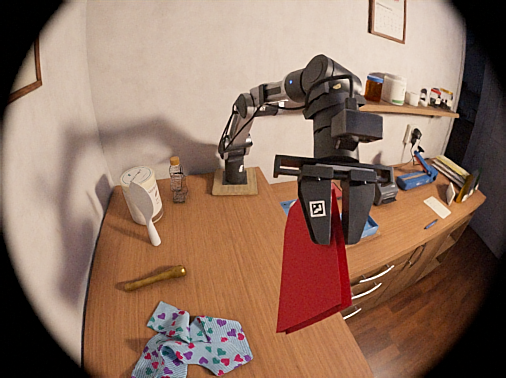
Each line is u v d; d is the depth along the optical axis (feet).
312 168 0.828
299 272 0.892
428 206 2.967
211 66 2.400
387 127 3.577
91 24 1.649
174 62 2.252
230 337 1.293
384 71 2.977
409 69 3.057
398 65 2.971
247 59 2.464
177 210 2.404
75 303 1.197
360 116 0.634
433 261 4.490
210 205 2.496
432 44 2.869
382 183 0.894
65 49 1.328
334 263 0.716
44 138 1.185
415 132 3.573
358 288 2.724
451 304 3.596
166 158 2.835
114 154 2.579
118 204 2.420
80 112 1.842
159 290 1.580
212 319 1.367
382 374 2.671
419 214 2.825
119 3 1.645
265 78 2.646
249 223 2.286
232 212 2.415
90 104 2.093
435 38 2.808
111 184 2.703
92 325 1.164
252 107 1.642
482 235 5.139
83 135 1.930
